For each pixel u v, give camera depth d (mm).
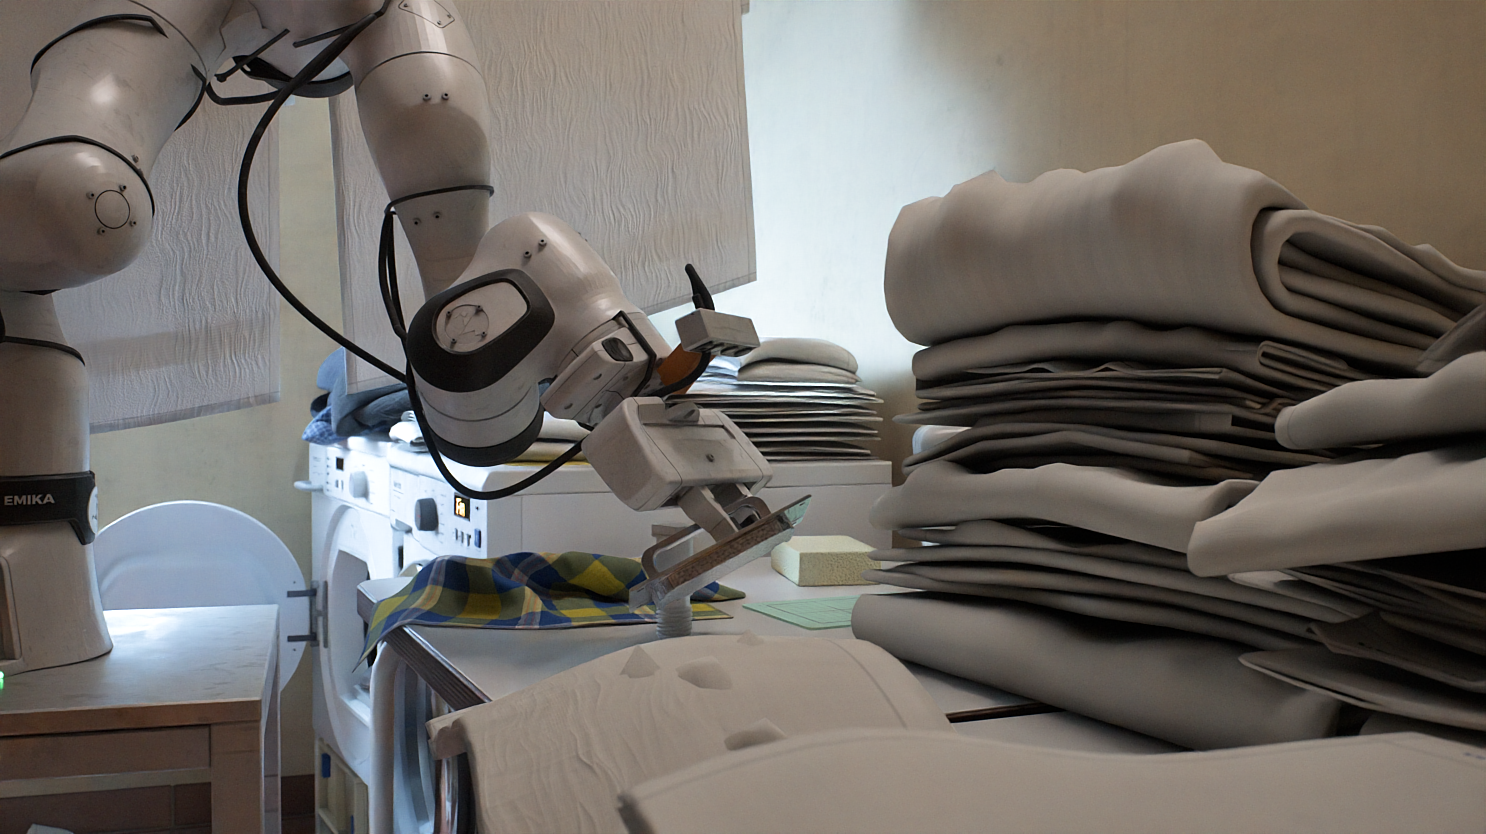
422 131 1054
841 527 1667
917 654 942
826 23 1960
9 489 928
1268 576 647
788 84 2073
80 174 897
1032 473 842
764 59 2150
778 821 300
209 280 1485
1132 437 842
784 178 2086
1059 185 901
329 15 1093
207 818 2737
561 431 1612
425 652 1024
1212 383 826
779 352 1657
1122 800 324
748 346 1003
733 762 334
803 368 1673
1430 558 607
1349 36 1119
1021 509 859
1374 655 523
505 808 508
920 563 1020
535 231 1023
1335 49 1133
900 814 297
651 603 1216
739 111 1661
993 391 961
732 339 973
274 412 2775
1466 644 527
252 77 1163
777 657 599
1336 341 790
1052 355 919
